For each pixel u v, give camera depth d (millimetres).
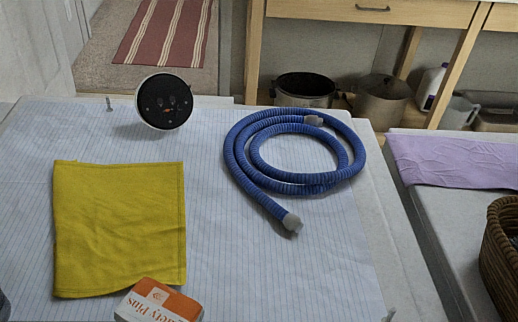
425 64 2350
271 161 636
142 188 571
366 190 603
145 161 615
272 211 541
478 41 2266
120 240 502
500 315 491
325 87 2124
